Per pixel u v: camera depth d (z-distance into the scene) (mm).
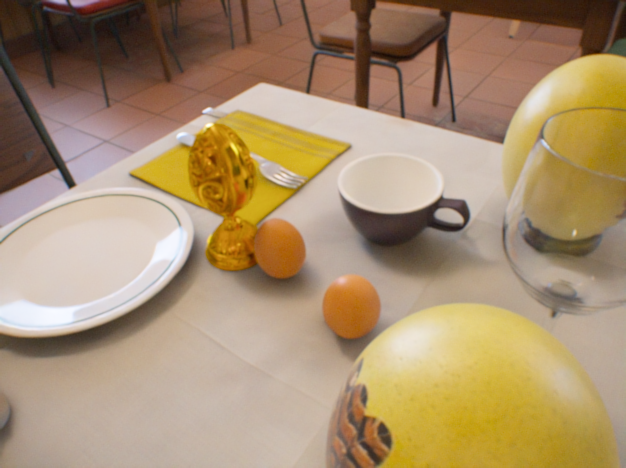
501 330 180
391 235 432
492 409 160
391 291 420
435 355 176
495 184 533
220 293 428
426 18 1897
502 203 507
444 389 167
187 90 2619
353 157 589
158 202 508
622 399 334
